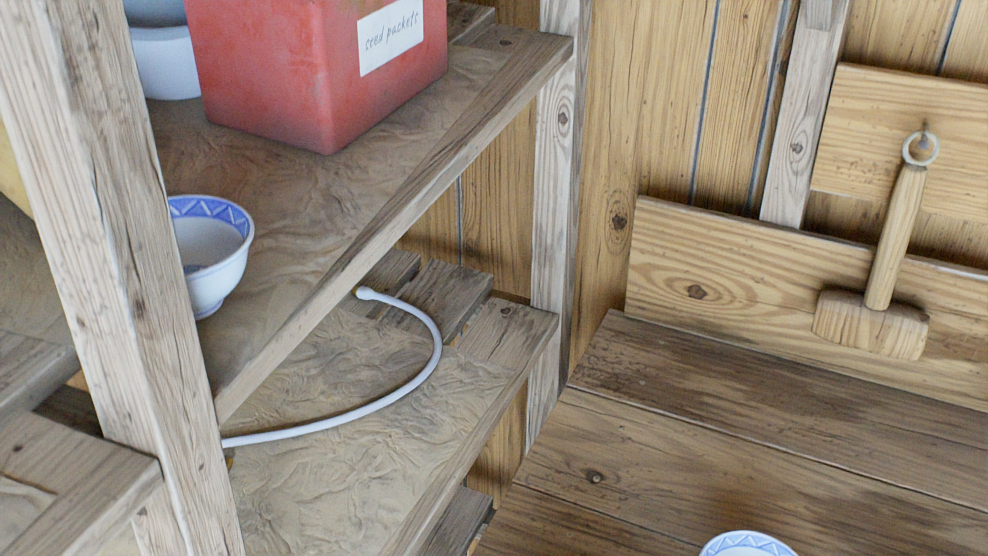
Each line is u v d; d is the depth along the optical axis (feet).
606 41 3.207
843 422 3.041
